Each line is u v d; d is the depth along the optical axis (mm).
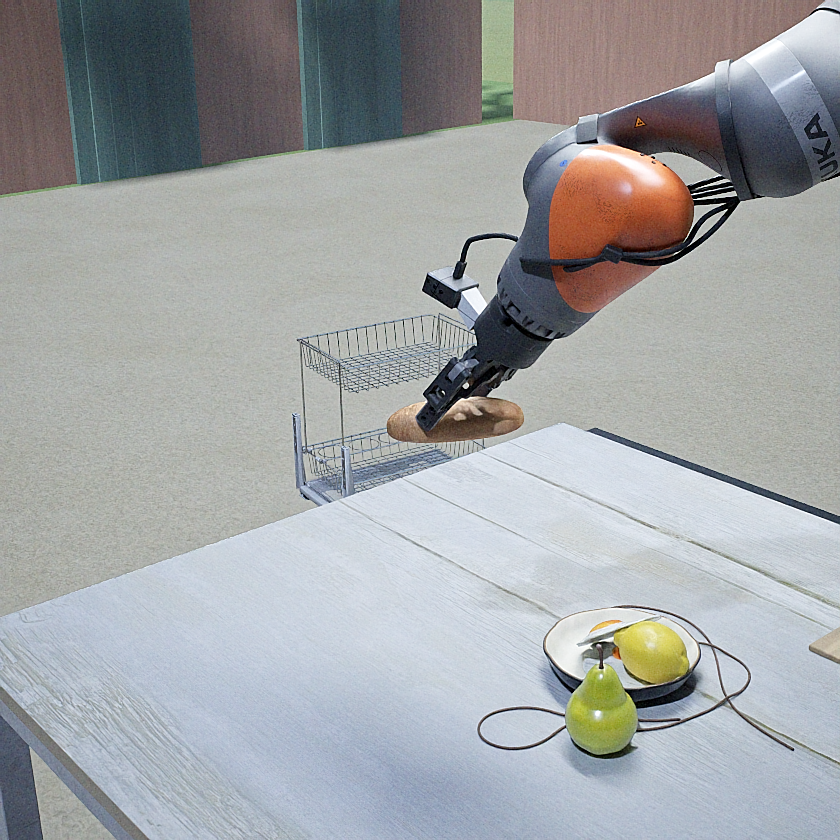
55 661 1522
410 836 1216
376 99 10541
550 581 1687
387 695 1441
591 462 2061
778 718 1386
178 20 9159
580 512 1885
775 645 1527
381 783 1292
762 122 1113
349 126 10426
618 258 1138
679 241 1167
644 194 1122
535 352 1276
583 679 1398
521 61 11483
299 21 9885
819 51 1111
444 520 1868
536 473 2023
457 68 11128
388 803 1263
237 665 1507
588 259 1150
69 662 1520
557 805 1255
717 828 1219
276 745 1356
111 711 1422
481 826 1228
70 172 8963
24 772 1642
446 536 1818
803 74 1106
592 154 1162
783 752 1329
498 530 1833
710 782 1284
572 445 2130
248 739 1367
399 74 10636
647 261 1155
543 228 1179
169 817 1249
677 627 1504
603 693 1301
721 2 9790
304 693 1448
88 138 8924
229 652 1534
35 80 8625
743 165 1147
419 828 1226
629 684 1420
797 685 1445
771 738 1352
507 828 1224
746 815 1236
